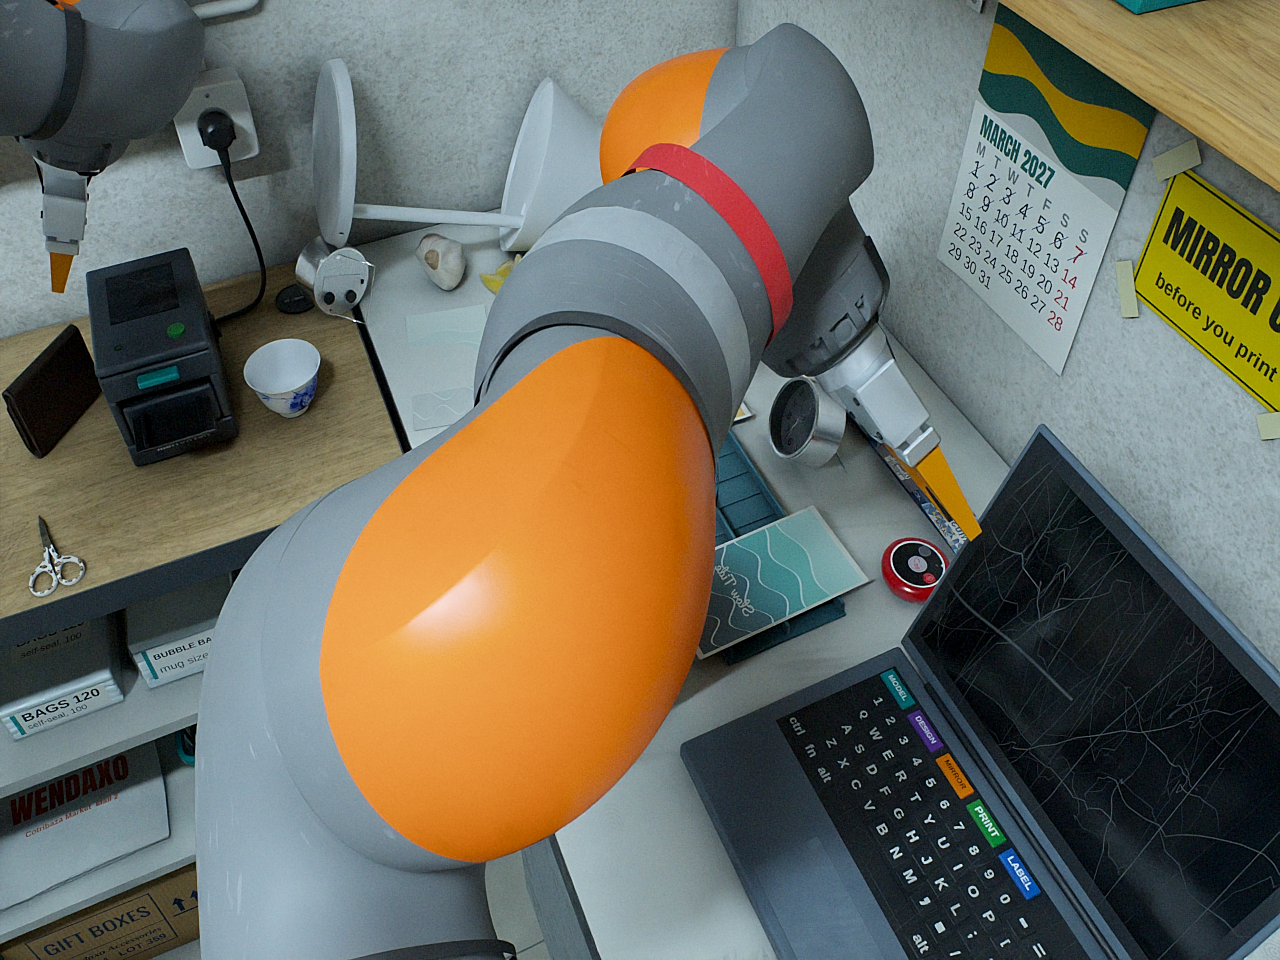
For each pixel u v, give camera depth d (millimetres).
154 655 1216
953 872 790
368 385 1179
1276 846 651
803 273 635
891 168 1160
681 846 824
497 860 1773
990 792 835
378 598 311
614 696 314
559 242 484
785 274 537
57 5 711
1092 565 759
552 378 368
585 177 1235
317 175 1219
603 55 1349
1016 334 1036
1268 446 798
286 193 1278
